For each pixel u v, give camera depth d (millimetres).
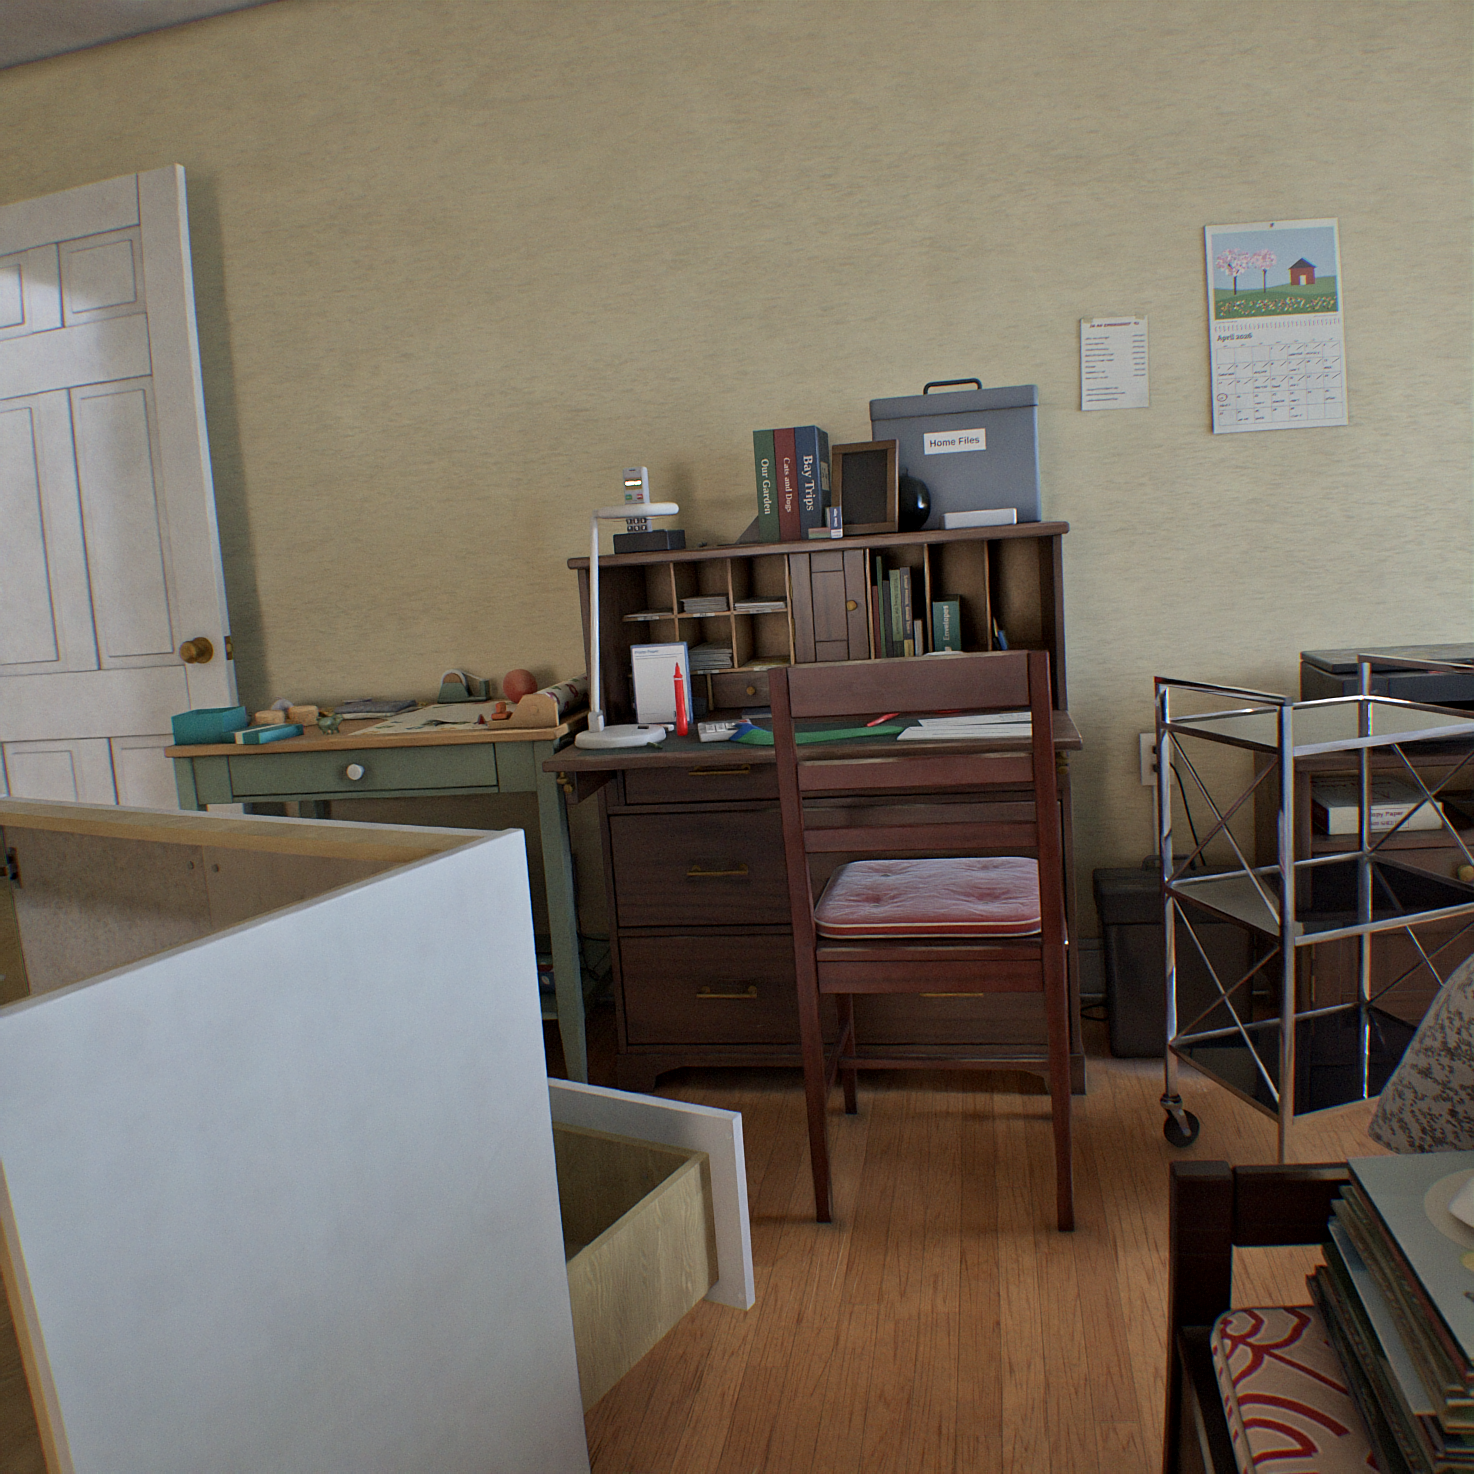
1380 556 2709
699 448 2931
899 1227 2049
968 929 2003
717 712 2688
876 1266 1944
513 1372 1221
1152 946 2565
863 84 2754
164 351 2897
